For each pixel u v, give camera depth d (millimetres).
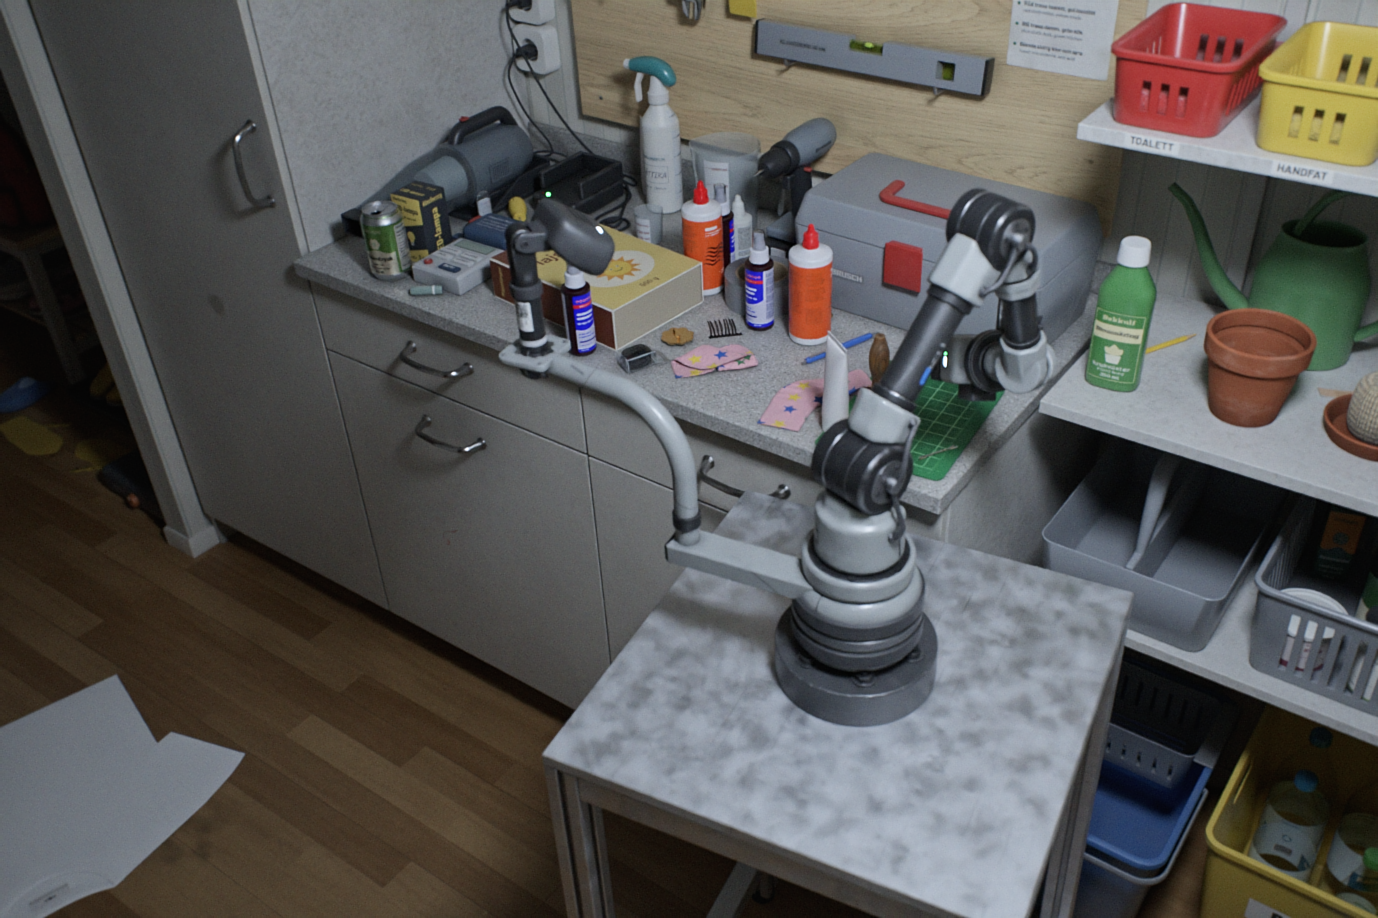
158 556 2952
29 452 3313
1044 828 1244
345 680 2603
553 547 2147
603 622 2170
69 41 2254
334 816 2324
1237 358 1534
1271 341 1615
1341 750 2047
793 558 1360
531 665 2384
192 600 2823
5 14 2259
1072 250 1769
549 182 2274
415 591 2508
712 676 1423
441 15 2244
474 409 2088
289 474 2575
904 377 1231
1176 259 1873
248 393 2508
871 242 1838
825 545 1293
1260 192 1743
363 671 2622
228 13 1949
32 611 2812
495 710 2520
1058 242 1735
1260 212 1761
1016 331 1325
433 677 2601
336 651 2674
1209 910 1893
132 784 2398
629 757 1332
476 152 2221
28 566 2939
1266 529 1807
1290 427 1598
